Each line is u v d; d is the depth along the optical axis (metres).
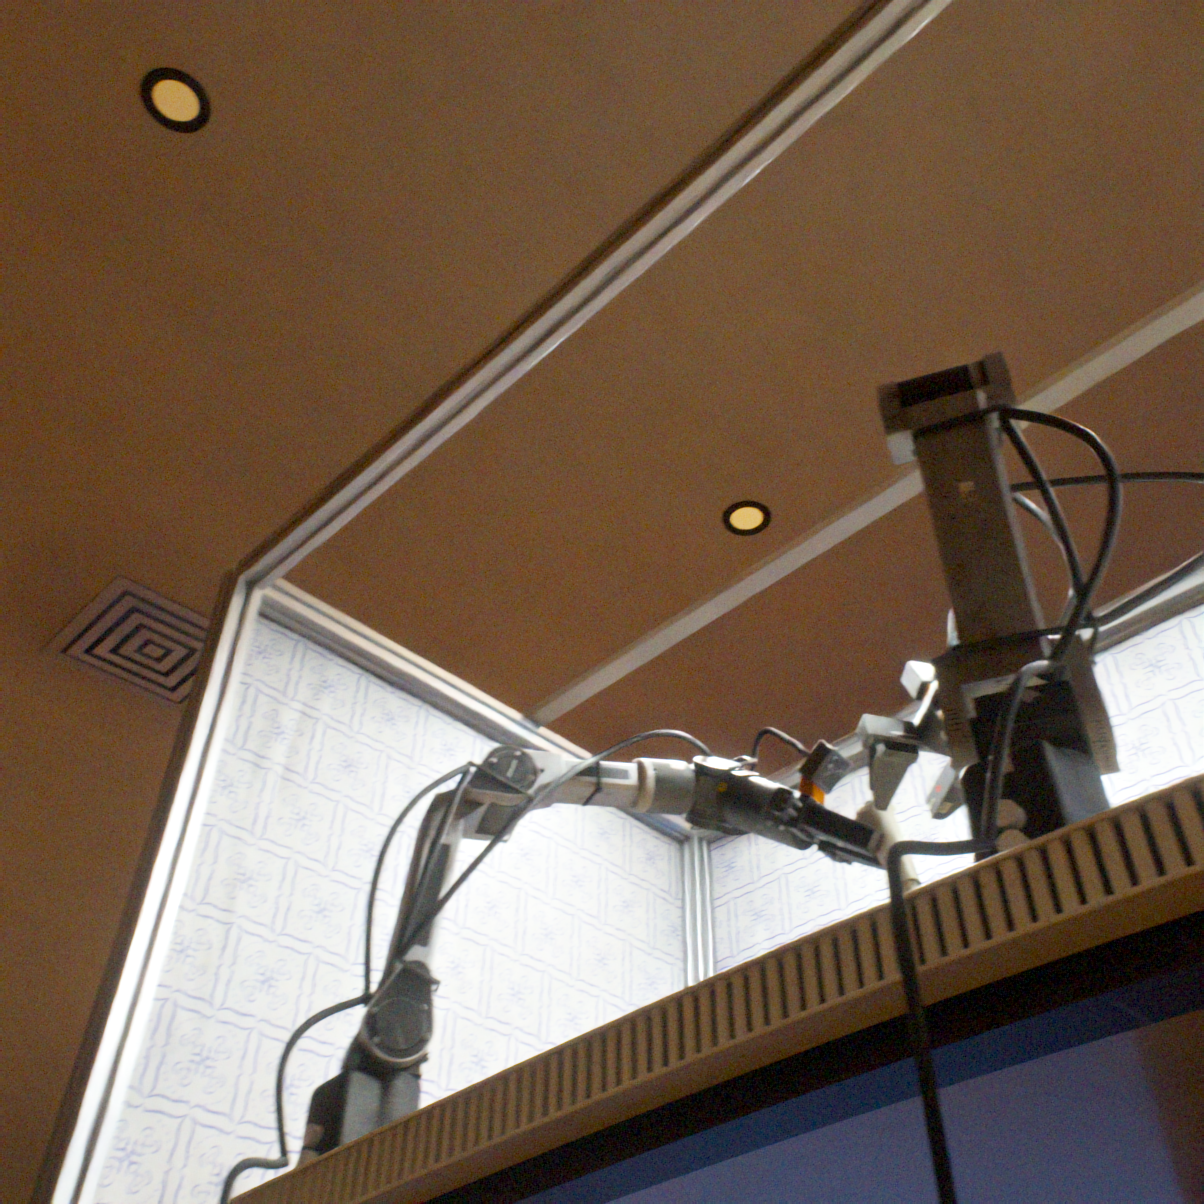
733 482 3.387
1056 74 2.608
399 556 3.604
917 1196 0.961
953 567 0.874
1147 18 2.537
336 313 3.020
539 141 2.706
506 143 2.711
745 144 1.344
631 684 4.009
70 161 2.768
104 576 3.676
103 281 2.974
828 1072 0.726
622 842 2.207
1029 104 2.650
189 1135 1.460
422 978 1.174
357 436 3.288
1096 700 0.795
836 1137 0.889
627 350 3.082
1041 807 0.736
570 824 2.134
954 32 2.548
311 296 2.988
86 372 3.160
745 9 2.515
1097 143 2.711
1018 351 3.081
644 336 3.053
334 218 2.843
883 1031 0.712
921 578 3.647
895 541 3.541
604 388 3.166
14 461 3.370
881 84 2.618
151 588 3.710
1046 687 0.818
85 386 3.190
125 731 4.201
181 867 1.553
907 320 3.017
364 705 1.935
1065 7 2.519
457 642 3.871
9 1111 6.335
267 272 2.945
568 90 2.629
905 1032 0.702
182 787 1.604
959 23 2.536
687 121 2.672
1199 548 3.552
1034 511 1.085
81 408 3.240
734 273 2.927
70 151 2.752
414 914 1.194
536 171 2.754
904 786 2.060
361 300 2.992
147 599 3.735
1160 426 3.245
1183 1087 0.814
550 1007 1.915
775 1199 0.974
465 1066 1.758
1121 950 0.639
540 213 2.824
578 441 3.290
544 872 2.038
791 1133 0.772
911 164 2.739
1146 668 1.854
